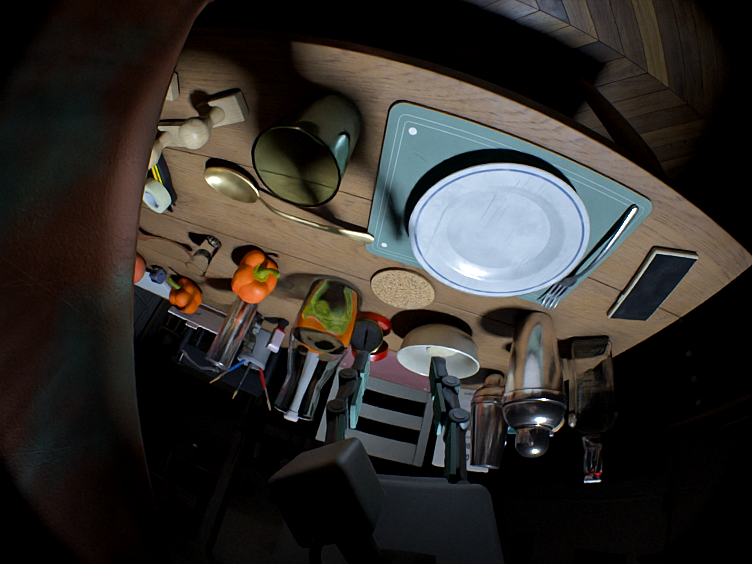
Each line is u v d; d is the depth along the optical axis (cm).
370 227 37.3
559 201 25.3
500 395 56.8
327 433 18.2
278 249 47.0
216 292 68.2
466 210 30.8
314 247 44.3
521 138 23.8
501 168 24.5
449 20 69.7
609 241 27.4
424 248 35.2
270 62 23.7
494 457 50.2
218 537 205.9
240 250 50.3
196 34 22.0
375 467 296.3
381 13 72.4
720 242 22.7
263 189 37.3
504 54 73.0
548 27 62.4
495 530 9.6
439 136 25.7
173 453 251.9
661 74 57.2
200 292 71.6
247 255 46.6
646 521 101.7
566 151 23.4
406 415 108.3
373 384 114.1
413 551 8.8
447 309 48.2
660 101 63.4
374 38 79.2
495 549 8.6
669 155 74.5
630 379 143.6
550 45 66.2
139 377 277.0
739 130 53.2
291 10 75.5
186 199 42.9
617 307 35.6
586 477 32.8
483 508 10.6
